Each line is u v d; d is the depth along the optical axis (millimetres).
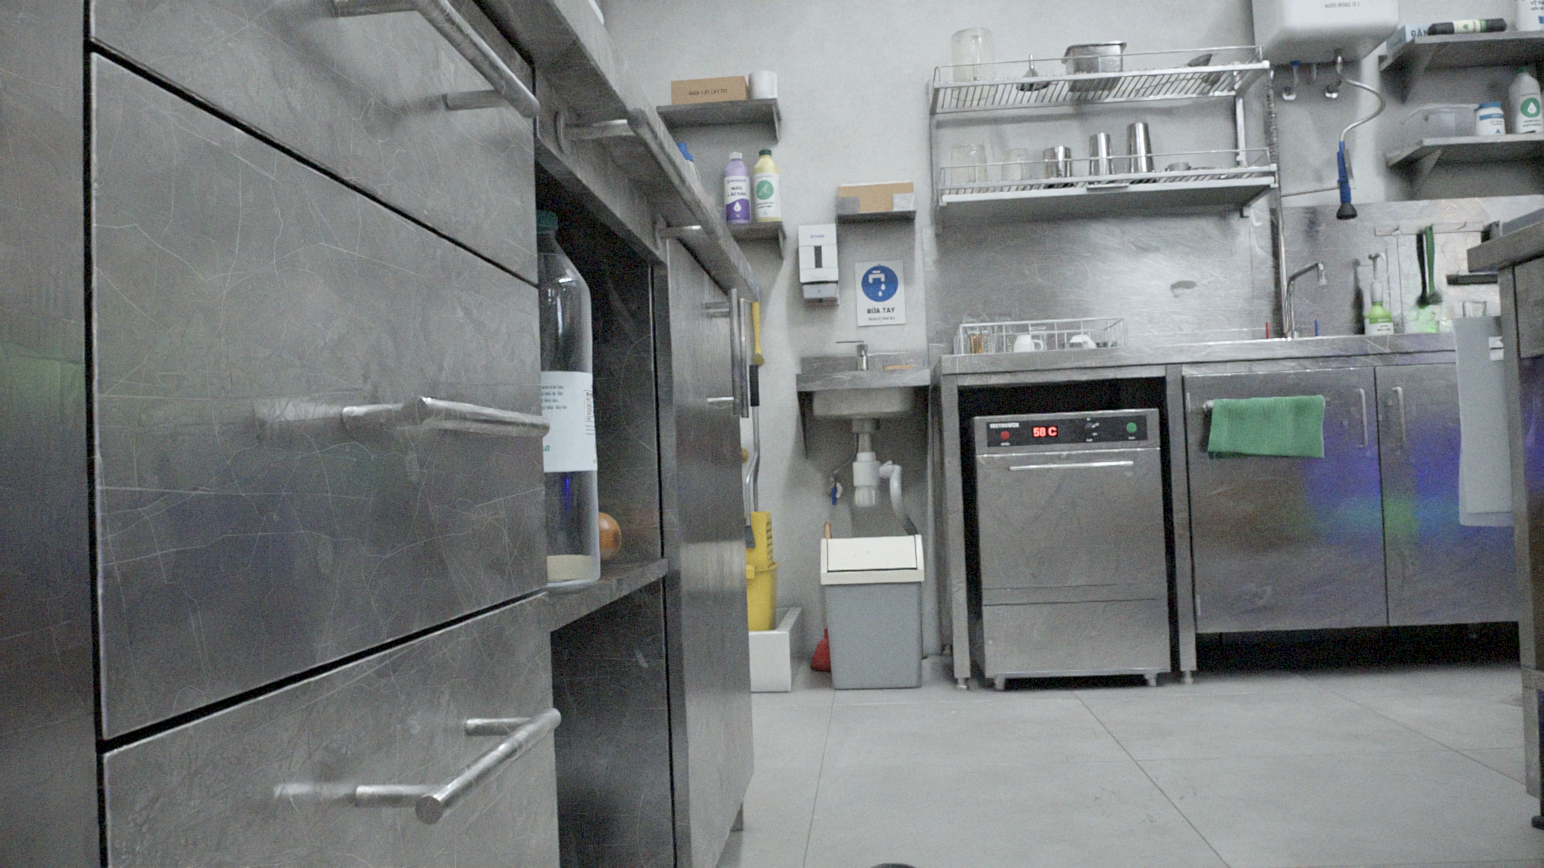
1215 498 2836
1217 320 3452
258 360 401
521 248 718
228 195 385
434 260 571
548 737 728
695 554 1349
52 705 290
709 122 3586
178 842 340
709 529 1471
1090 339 3342
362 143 493
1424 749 2110
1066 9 3527
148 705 330
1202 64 3275
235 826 372
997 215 3476
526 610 696
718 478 1576
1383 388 2806
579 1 730
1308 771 2010
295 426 425
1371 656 3099
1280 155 3453
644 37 3649
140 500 331
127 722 320
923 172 3553
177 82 357
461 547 591
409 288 538
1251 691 2723
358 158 488
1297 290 3433
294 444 424
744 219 3489
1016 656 2845
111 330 321
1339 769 2011
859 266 3558
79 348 307
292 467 421
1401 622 2785
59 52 303
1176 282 3466
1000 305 3514
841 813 1900
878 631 2968
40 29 296
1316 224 3433
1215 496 2836
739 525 1792
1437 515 2784
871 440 3347
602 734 1237
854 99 3580
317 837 426
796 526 3556
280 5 425
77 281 308
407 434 529
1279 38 3237
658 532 1238
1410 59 3323
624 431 1245
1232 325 3448
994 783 2039
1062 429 2848
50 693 290
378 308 503
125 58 332
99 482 314
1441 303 3346
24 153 289
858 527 3538
